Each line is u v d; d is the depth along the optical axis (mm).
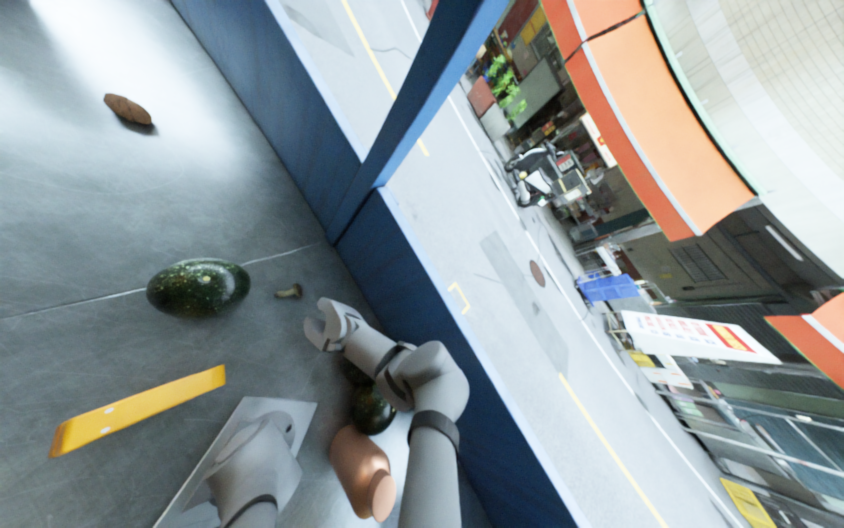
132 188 439
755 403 9491
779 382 8975
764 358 4303
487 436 493
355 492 330
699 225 4728
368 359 305
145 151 472
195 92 578
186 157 506
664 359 5605
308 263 574
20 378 328
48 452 322
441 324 446
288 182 631
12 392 324
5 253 356
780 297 8068
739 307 8598
